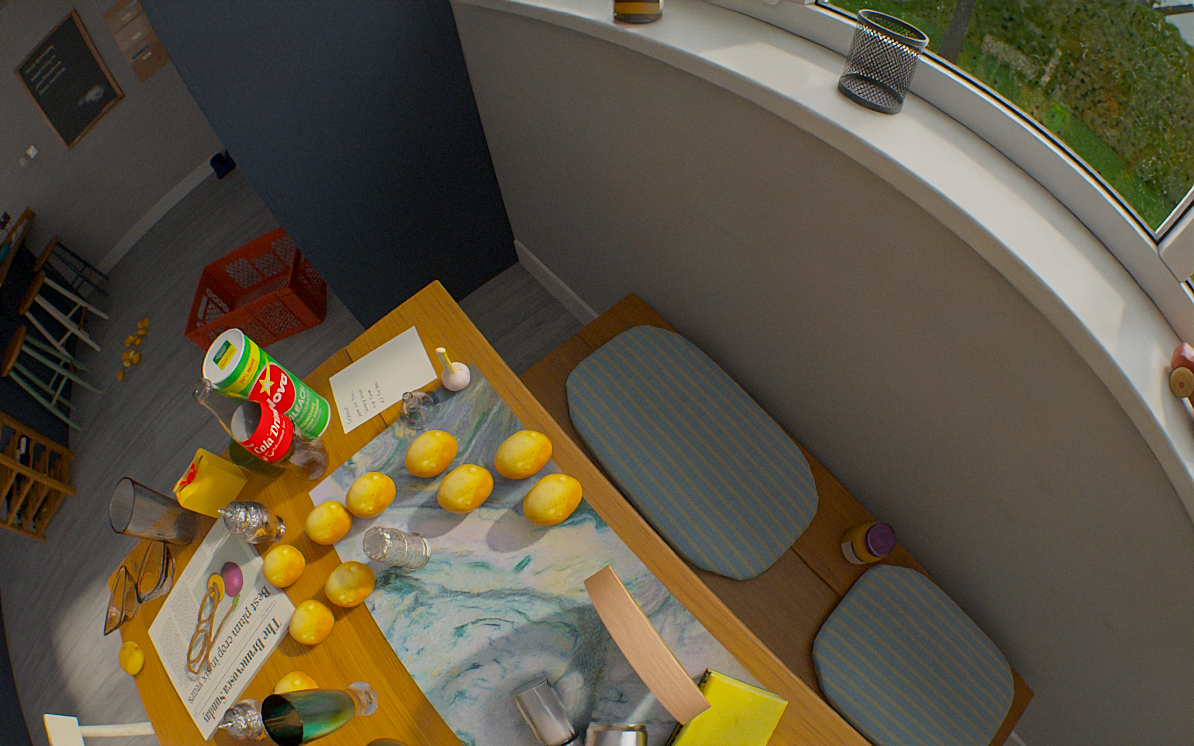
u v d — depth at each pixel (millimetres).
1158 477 215
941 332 426
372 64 746
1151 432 206
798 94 389
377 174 965
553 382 868
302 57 621
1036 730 541
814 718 332
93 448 1271
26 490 835
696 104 512
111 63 1121
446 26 792
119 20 954
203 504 406
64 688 619
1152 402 206
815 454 823
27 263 1167
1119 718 279
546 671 372
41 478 917
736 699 318
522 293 1524
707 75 442
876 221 418
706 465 739
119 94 1308
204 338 1291
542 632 391
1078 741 395
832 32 438
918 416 530
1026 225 302
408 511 452
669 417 783
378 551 352
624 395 807
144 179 1862
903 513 677
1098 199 276
